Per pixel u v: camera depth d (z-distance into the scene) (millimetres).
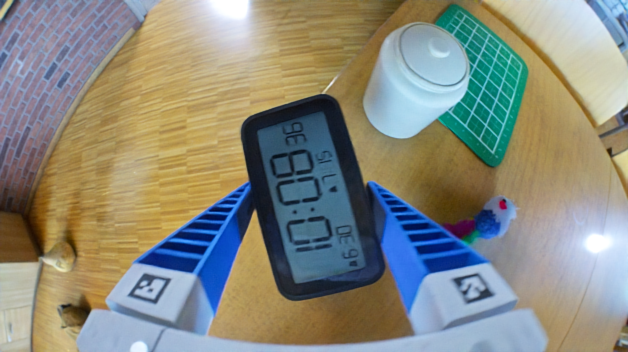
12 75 466
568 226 230
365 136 249
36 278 766
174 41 1132
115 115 1036
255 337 205
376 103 210
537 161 249
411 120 193
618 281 196
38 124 796
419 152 247
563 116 269
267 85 1070
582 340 177
